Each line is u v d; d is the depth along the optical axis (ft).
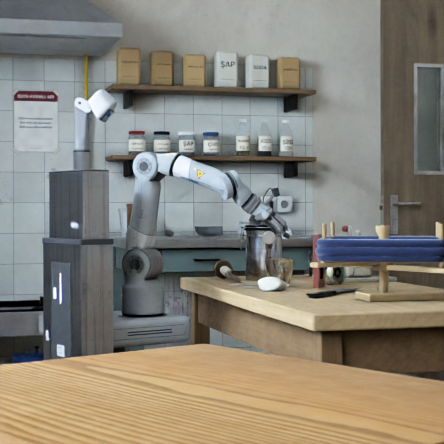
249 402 4.228
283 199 18.102
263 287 10.085
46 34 15.220
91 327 9.890
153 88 16.986
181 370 5.064
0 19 15.015
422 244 8.485
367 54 18.636
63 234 10.228
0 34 15.208
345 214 18.546
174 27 17.746
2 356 17.044
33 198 17.158
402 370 8.219
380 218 18.715
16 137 17.072
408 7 17.832
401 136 17.811
